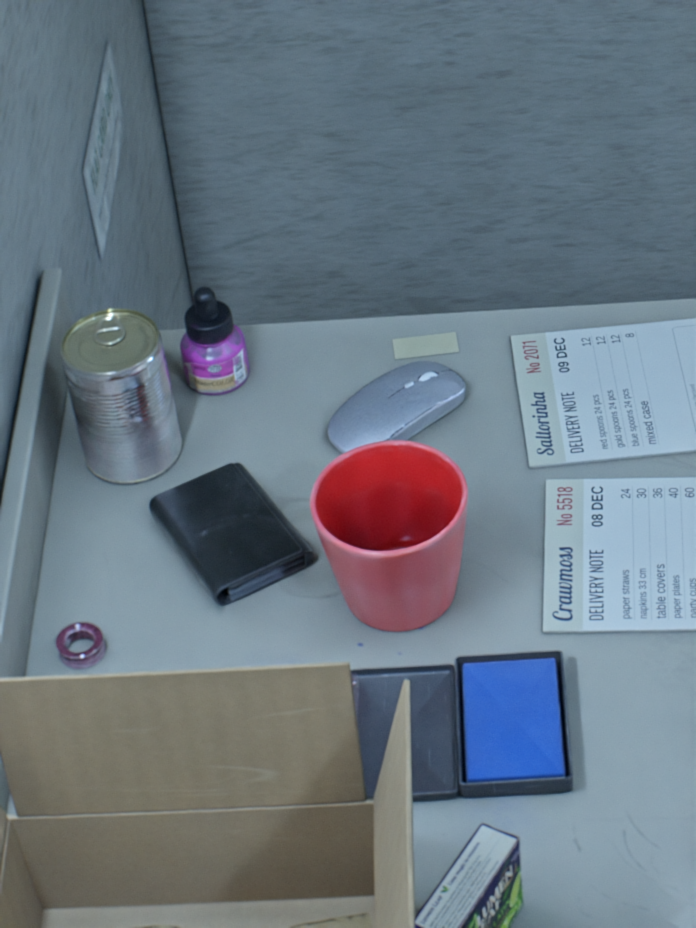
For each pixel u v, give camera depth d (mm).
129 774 1259
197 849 1301
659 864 1365
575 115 2458
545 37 2389
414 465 1528
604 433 1661
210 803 1275
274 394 1703
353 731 1254
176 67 2375
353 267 2572
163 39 2351
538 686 1460
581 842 1379
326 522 1501
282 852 1308
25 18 1715
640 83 2437
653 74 2430
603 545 1573
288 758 1261
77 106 1923
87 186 1939
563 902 1343
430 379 1681
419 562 1457
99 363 1573
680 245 2588
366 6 2345
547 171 2504
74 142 1900
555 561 1562
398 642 1509
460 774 1402
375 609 1494
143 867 1310
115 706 1233
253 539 1557
